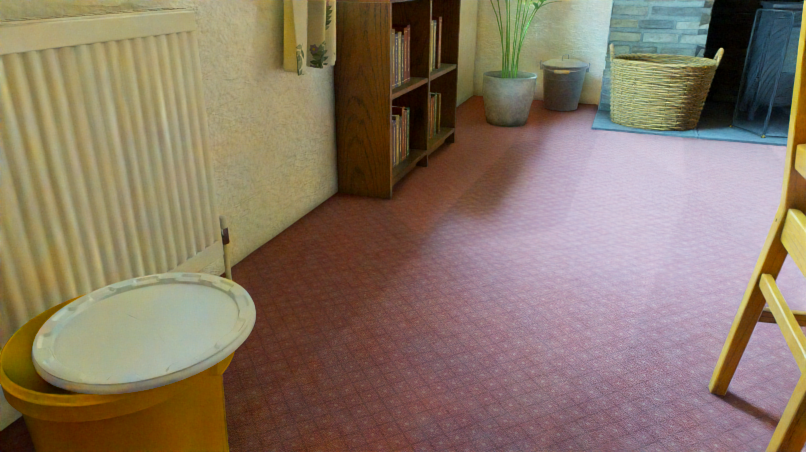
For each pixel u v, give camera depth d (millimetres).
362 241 1914
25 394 770
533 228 2020
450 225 2038
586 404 1197
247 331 881
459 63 3762
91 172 1095
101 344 857
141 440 825
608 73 3634
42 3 1075
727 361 1194
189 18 1276
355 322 1470
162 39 1213
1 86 914
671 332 1441
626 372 1294
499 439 1105
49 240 1036
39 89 974
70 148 1045
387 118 2147
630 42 3540
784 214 1059
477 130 3272
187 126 1320
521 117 3327
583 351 1365
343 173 2295
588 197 2305
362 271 1721
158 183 1261
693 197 2312
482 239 1933
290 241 1911
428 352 1356
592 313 1518
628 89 3241
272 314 1501
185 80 1298
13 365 869
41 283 1034
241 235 1767
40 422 801
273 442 1094
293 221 2048
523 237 1950
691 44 3434
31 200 989
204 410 898
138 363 815
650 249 1873
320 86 2092
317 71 2057
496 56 4067
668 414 1172
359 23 2054
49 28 974
